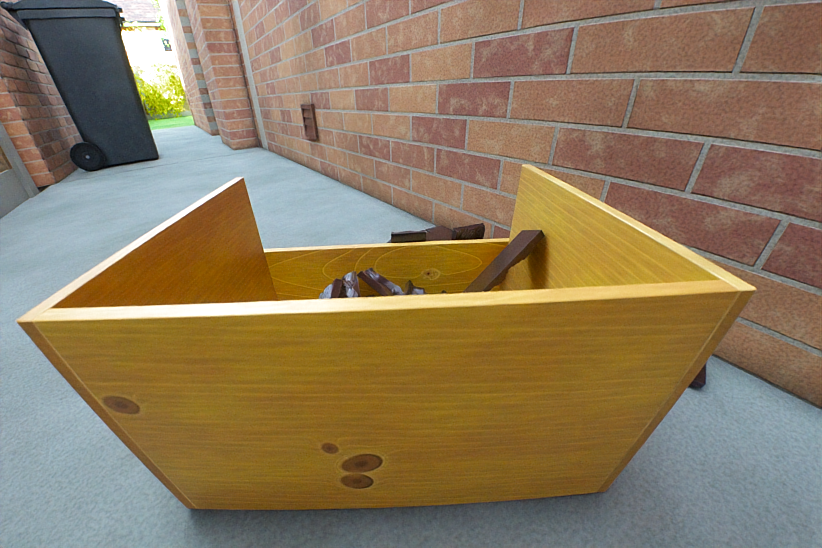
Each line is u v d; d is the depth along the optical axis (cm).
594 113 48.4
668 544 25.8
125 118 210.7
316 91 132.4
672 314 17.1
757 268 37.4
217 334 17.1
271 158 206.4
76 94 189.8
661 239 22.1
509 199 68.0
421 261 53.3
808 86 29.0
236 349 17.8
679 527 26.8
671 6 36.2
